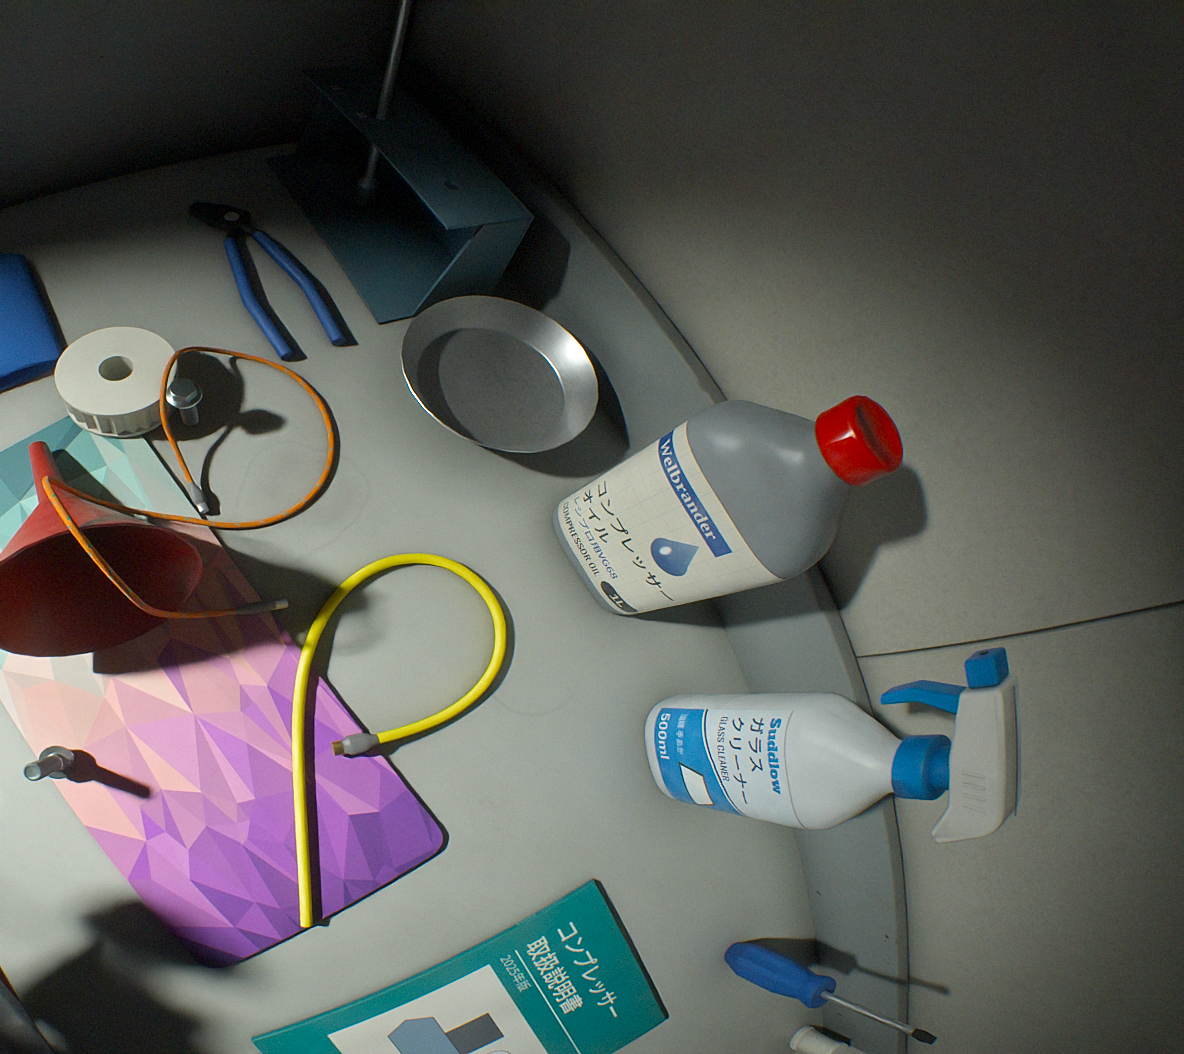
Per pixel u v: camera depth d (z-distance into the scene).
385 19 0.402
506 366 0.420
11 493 0.385
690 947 0.297
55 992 0.282
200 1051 0.272
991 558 0.171
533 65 0.327
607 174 0.332
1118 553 0.095
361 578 0.373
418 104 0.394
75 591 0.352
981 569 0.178
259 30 0.389
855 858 0.258
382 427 0.415
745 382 0.309
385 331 0.443
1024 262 0.108
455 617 0.374
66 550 0.355
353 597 0.376
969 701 0.129
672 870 0.319
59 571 0.350
